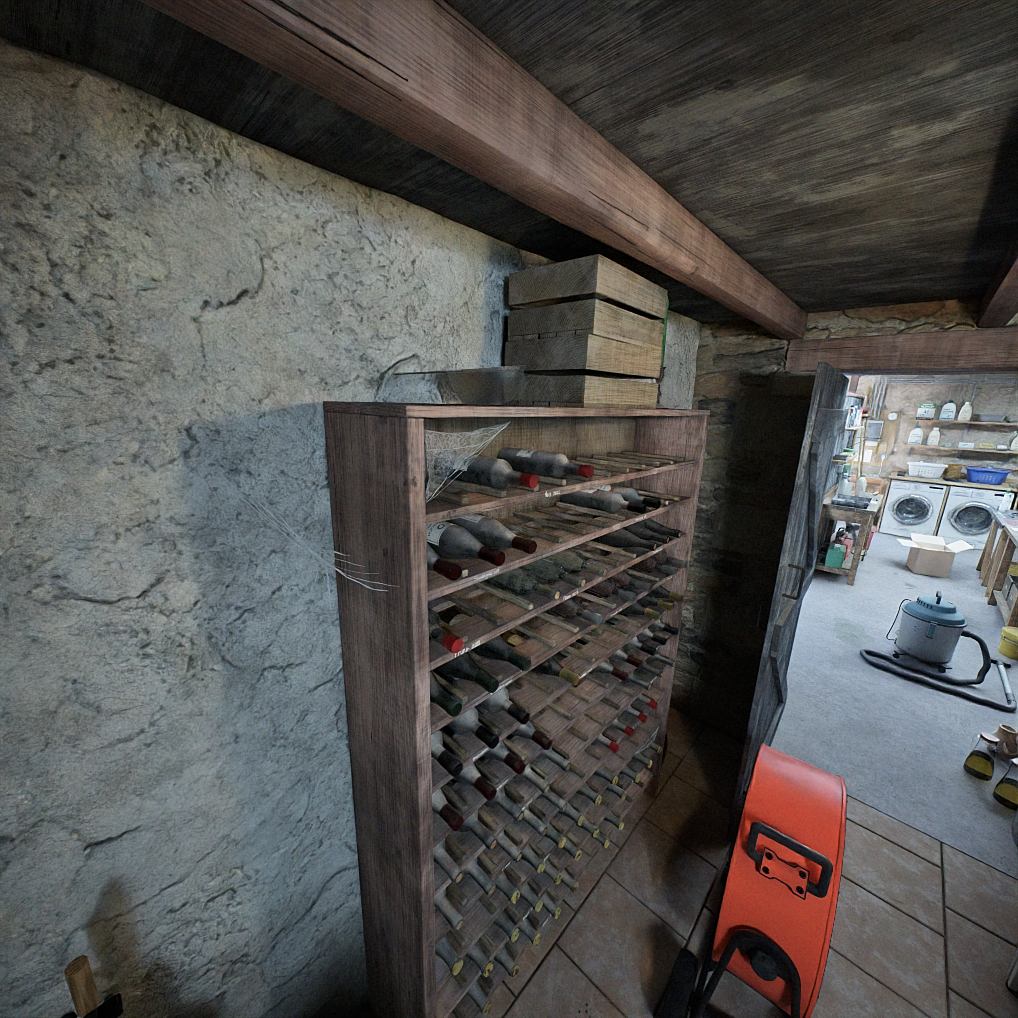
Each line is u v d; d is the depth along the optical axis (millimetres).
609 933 1541
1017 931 1582
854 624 3818
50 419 625
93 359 642
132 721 763
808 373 1964
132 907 825
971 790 2171
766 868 1144
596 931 1545
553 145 621
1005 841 1915
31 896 708
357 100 467
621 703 1640
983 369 1653
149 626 757
